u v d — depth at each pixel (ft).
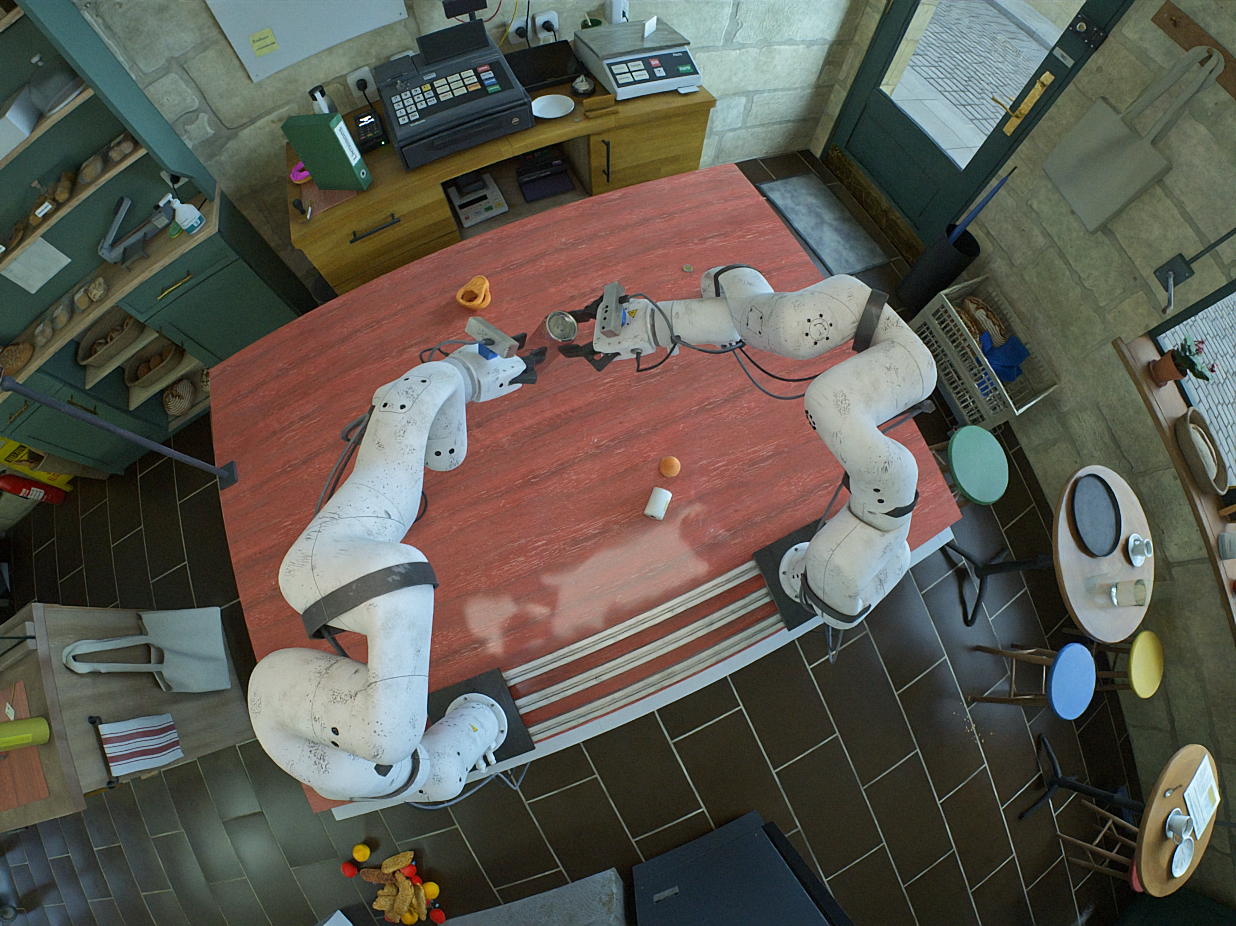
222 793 4.715
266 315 5.189
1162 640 4.344
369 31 3.295
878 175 6.763
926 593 5.738
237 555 3.033
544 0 3.768
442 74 3.395
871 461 1.496
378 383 3.407
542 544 3.134
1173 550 4.011
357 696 1.066
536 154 4.999
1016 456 6.297
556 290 3.634
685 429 3.358
